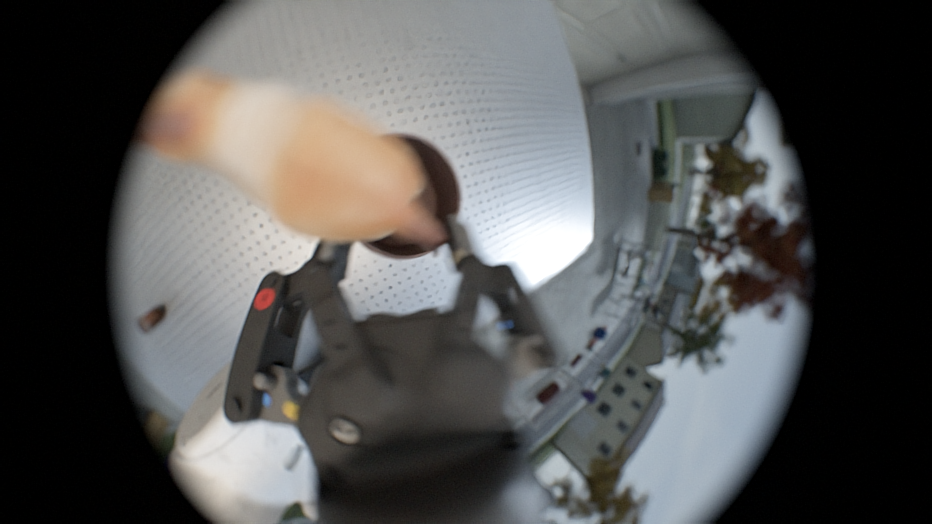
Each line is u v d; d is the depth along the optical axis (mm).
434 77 274
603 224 2349
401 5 172
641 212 3350
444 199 282
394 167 54
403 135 165
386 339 56
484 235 461
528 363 70
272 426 95
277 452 87
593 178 1882
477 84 315
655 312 4381
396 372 51
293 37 124
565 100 433
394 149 53
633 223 3170
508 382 58
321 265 63
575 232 661
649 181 3242
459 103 317
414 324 62
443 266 435
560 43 344
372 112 257
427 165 256
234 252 211
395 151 53
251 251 229
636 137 2297
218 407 63
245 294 239
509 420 51
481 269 85
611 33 492
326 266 63
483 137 369
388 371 50
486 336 1837
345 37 169
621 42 550
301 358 332
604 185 2064
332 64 186
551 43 334
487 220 450
